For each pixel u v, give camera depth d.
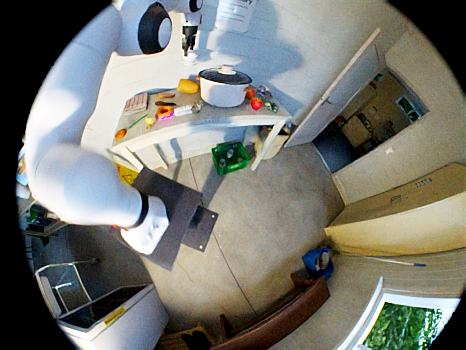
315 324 0.546
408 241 0.467
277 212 1.407
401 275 0.376
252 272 1.077
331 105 1.111
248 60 0.536
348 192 1.786
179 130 0.500
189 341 0.473
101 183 0.070
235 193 1.335
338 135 3.104
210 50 0.387
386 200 0.918
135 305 0.370
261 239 1.236
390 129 2.035
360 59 0.403
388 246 0.673
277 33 0.352
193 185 1.219
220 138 1.291
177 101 0.487
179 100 0.494
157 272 0.789
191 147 1.193
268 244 1.237
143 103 0.373
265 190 1.464
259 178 1.499
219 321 0.766
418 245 0.361
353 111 2.735
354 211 1.348
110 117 0.377
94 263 0.481
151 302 0.542
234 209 1.268
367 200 1.353
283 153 1.806
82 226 0.527
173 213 0.377
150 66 0.301
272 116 0.660
